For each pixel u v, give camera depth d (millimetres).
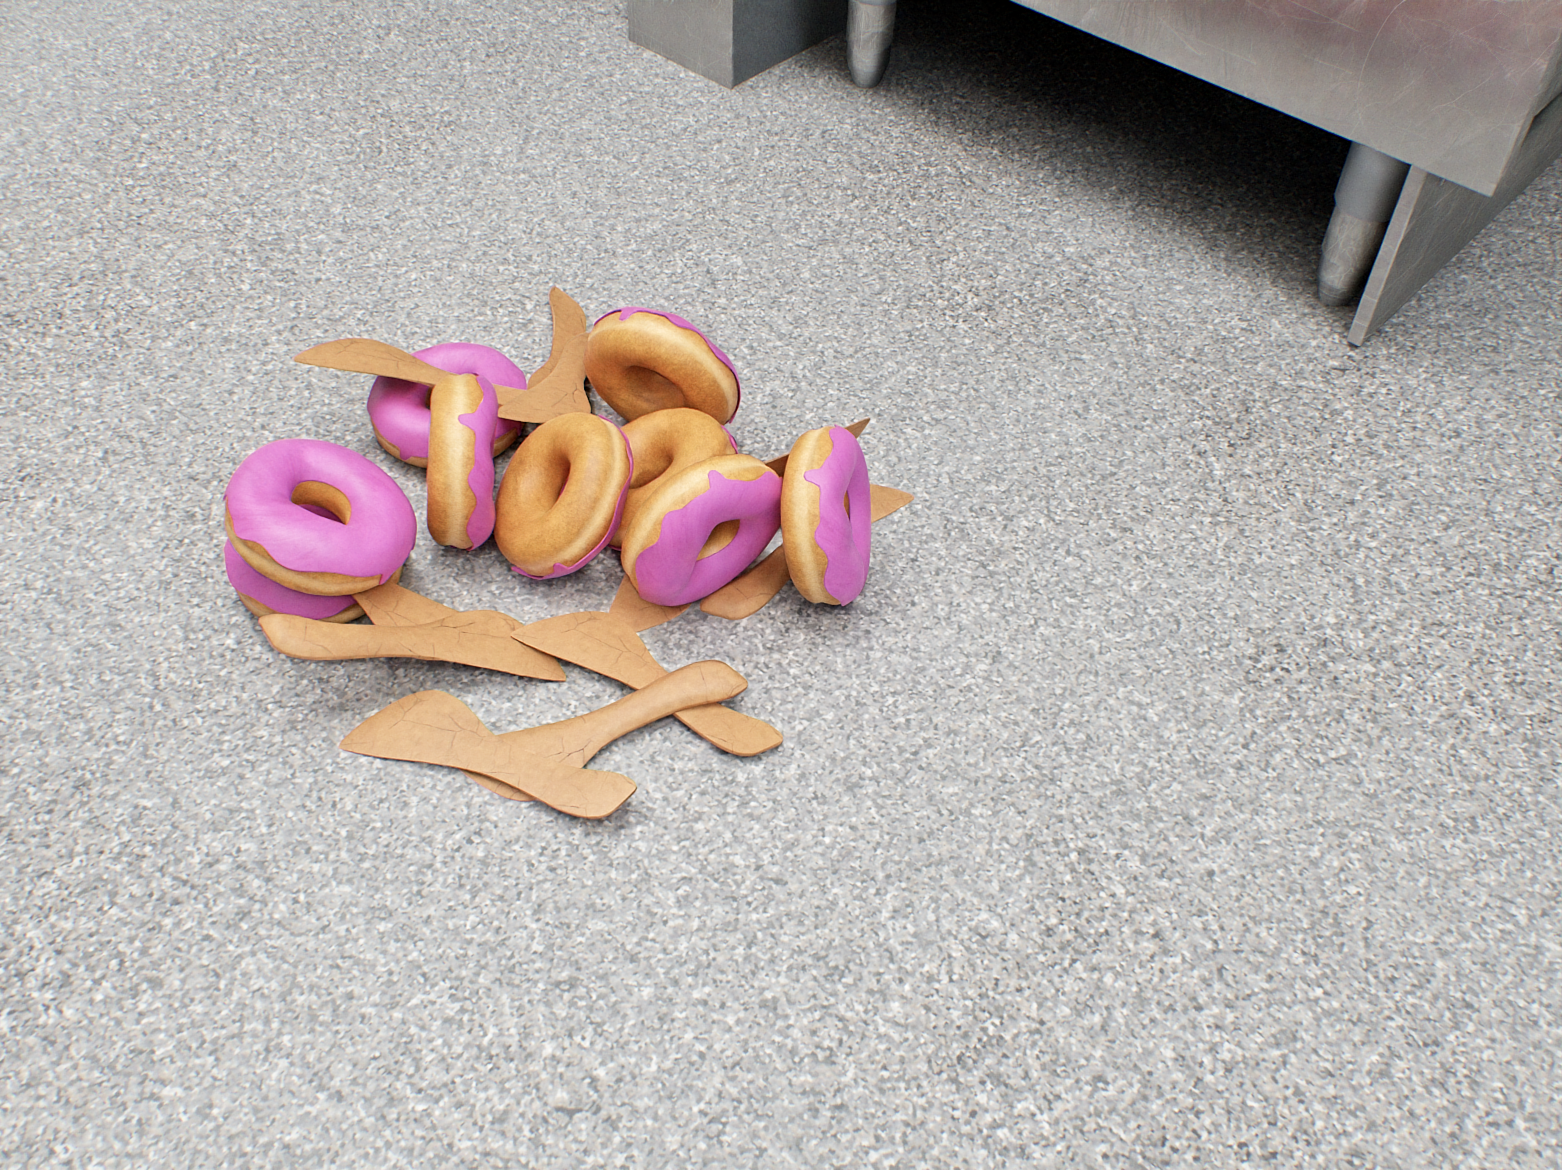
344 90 1310
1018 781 838
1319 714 878
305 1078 707
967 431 1036
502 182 1222
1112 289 1153
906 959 761
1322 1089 722
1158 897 791
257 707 853
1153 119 1327
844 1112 706
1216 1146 701
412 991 739
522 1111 700
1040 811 825
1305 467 1023
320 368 1056
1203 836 818
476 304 1112
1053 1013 744
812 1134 698
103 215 1171
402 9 1412
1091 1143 700
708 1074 716
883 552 954
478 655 859
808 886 787
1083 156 1281
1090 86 1362
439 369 980
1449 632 926
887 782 834
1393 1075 728
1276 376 1089
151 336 1073
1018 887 792
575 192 1216
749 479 853
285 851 790
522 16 1412
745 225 1193
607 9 1427
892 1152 694
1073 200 1235
